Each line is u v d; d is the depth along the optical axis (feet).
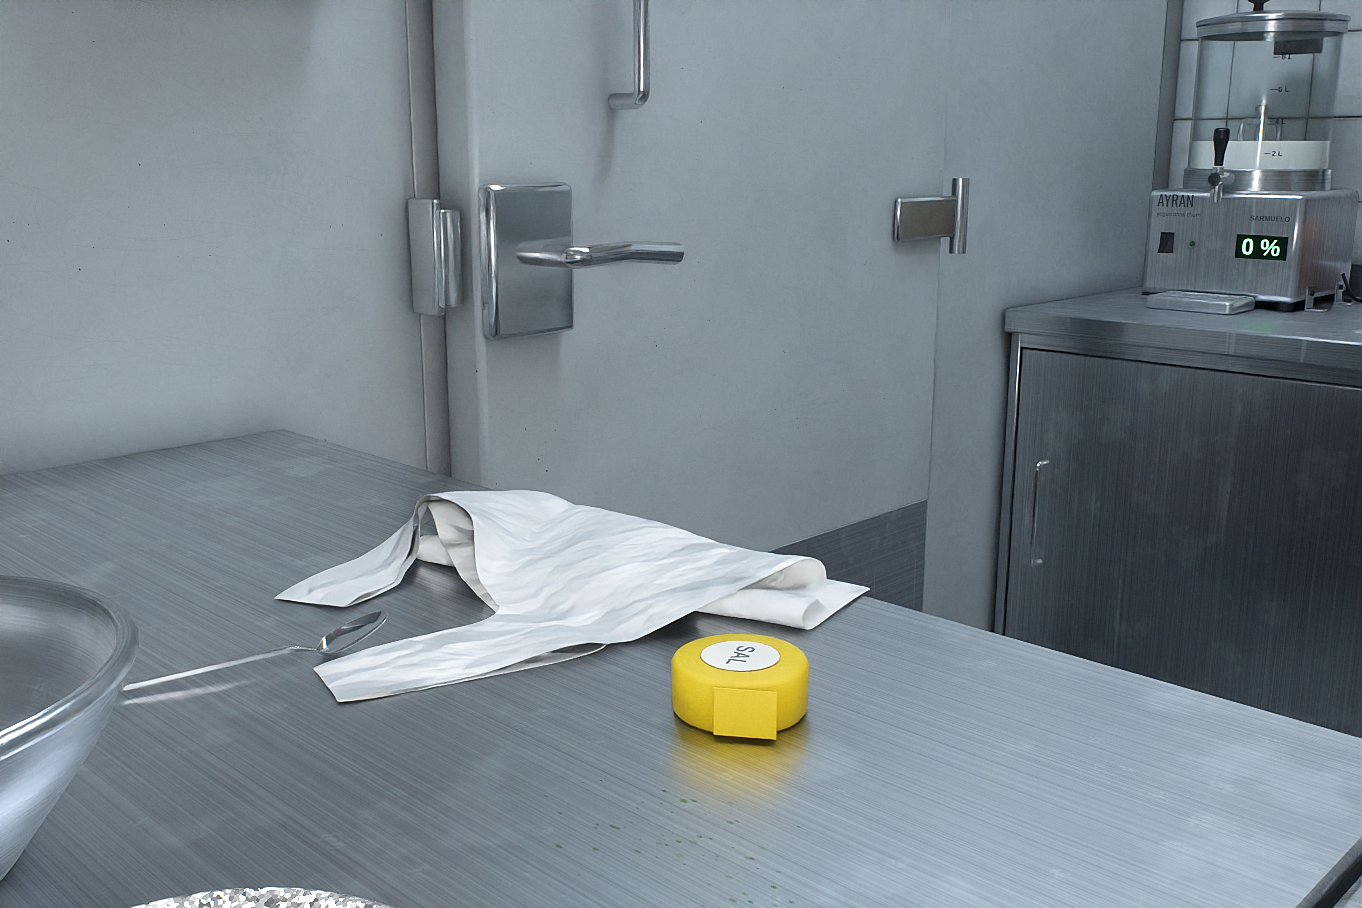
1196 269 7.517
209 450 3.988
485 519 2.795
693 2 4.967
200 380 4.087
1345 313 7.163
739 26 5.165
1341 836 1.756
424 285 4.506
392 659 2.324
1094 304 7.581
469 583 2.704
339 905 1.056
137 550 3.004
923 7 5.997
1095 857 1.706
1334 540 6.421
